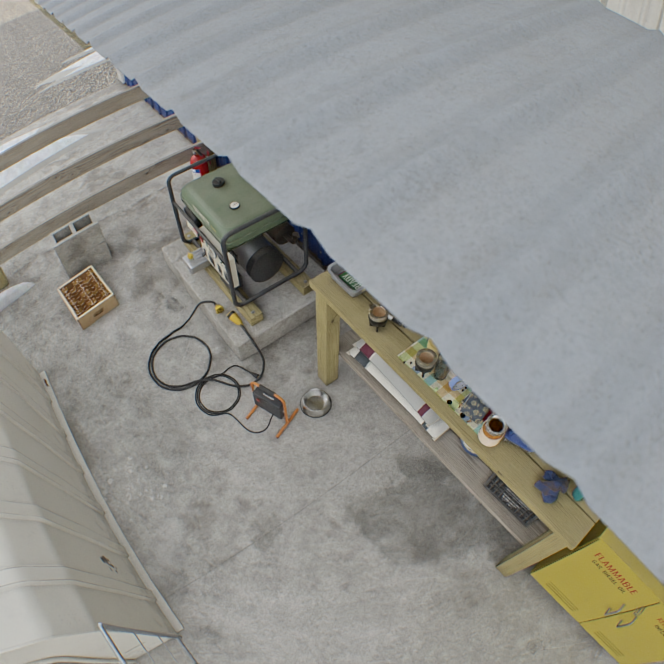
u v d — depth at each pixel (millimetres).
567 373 555
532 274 621
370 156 779
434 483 2751
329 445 2894
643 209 677
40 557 1503
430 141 787
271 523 2607
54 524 1761
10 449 1817
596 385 542
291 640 2211
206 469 2786
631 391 519
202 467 2792
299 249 3567
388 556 2499
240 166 790
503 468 1878
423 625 2257
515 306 607
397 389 2640
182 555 2470
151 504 2638
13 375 2461
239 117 877
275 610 2310
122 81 5648
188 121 894
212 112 899
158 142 4762
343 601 2348
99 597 1667
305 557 2495
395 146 787
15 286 3527
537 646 2130
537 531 2274
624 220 668
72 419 2934
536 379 557
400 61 936
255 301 3287
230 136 848
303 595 2365
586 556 1807
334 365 3000
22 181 4499
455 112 826
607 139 768
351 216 698
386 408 3039
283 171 780
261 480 2757
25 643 1143
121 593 1907
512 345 583
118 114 5193
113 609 1698
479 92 857
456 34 994
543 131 786
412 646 2187
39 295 3549
